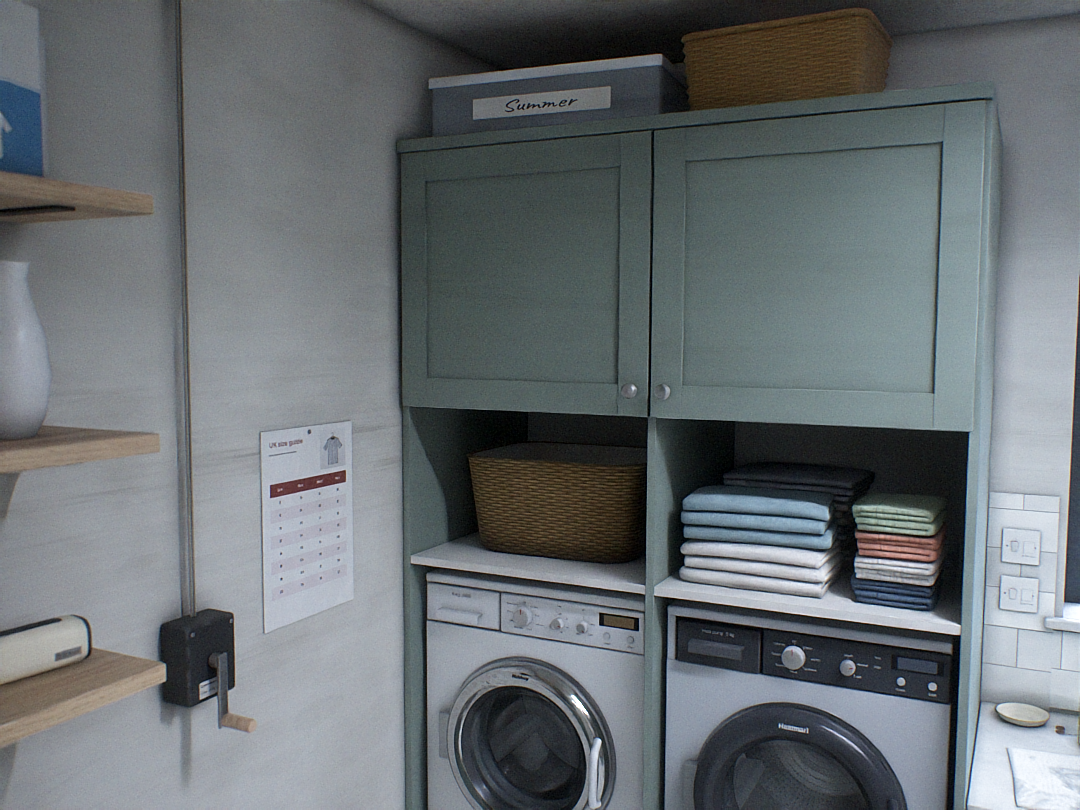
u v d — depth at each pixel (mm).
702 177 2051
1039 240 2371
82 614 1635
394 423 2422
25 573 1538
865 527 2035
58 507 1586
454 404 2355
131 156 1687
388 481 2409
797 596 2101
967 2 2225
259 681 2025
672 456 2256
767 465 2574
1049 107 2342
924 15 2318
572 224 2191
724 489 2279
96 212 1363
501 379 2301
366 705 2364
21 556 1531
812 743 2049
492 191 2277
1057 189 2346
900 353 1899
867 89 2027
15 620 1526
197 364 1840
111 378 1668
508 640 2411
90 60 1606
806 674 2080
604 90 2221
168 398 1781
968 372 1839
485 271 2300
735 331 2042
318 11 2107
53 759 1596
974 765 2124
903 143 1863
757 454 2706
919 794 1997
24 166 1270
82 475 1624
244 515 1967
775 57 2034
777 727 2072
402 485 2464
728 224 2033
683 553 2214
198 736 1879
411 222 2374
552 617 2346
